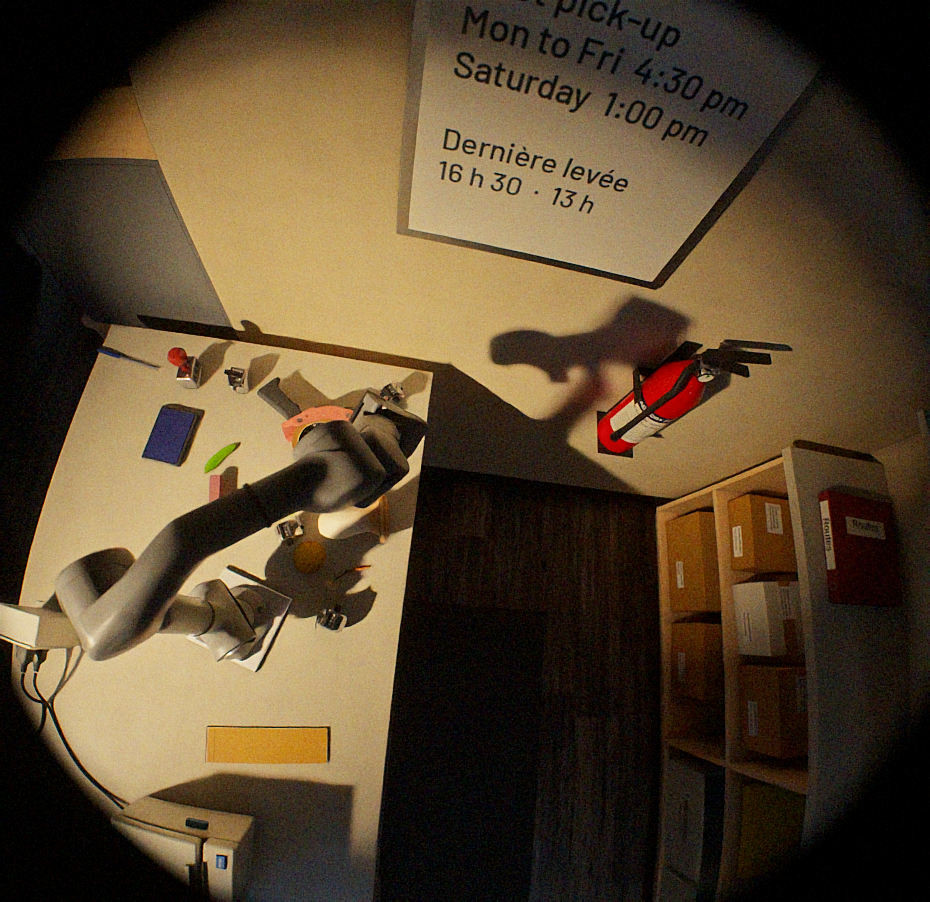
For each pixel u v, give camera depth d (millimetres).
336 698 744
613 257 685
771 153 502
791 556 1398
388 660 781
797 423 1176
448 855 1408
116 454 798
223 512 346
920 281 642
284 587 786
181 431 826
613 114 476
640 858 1516
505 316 866
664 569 1803
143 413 833
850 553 1085
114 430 811
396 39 427
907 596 1116
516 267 743
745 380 1003
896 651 1058
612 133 499
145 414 834
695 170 529
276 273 793
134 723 662
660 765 1644
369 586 816
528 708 1628
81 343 1746
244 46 427
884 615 1086
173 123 514
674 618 1742
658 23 377
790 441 1288
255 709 712
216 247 734
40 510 1507
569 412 1233
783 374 962
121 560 337
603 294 786
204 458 831
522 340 936
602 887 1457
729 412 1155
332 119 518
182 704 689
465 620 1692
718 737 1578
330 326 940
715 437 1309
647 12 368
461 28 403
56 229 685
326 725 726
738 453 1408
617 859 1503
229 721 697
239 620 641
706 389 1058
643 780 1621
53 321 1749
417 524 1787
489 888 1390
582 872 1468
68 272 800
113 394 832
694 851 1292
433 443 1537
